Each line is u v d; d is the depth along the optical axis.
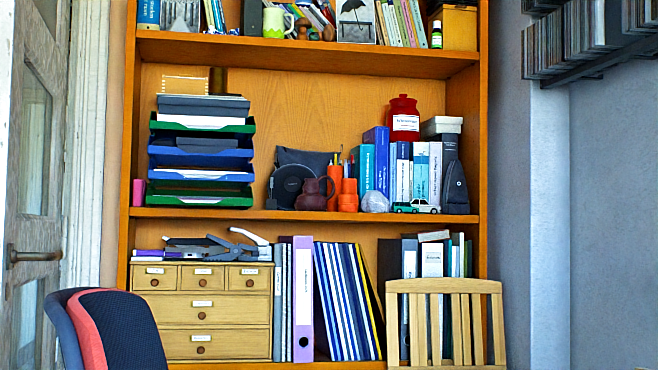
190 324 1.871
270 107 2.212
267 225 2.188
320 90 2.244
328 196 2.016
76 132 2.105
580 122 1.872
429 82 2.311
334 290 1.946
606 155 1.751
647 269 1.583
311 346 1.903
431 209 2.051
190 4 1.939
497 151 2.108
